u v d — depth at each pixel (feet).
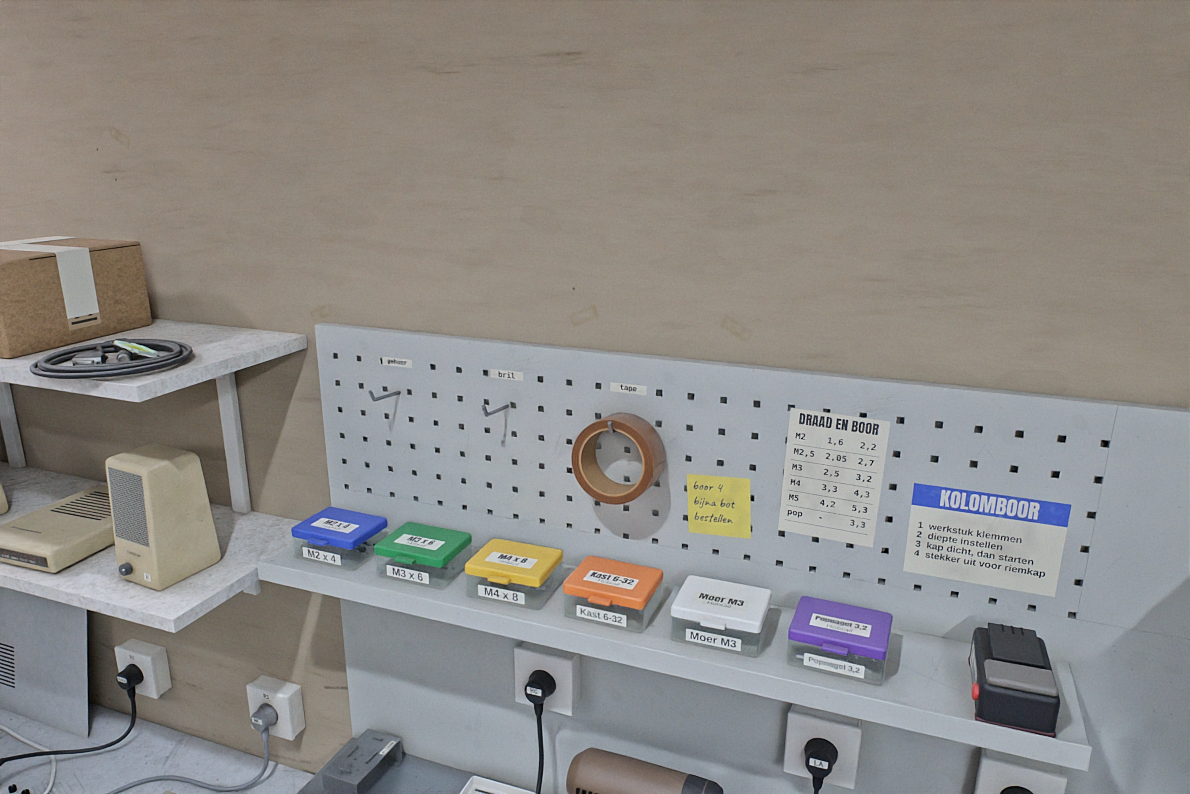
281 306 3.906
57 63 3.999
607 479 3.375
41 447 4.802
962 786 3.244
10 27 4.044
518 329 3.491
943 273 2.849
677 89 3.001
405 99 3.395
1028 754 2.597
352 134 3.526
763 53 2.867
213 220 3.914
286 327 3.929
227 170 3.809
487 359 3.496
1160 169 2.552
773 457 3.162
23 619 5.056
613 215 3.212
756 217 3.022
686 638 3.051
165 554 3.537
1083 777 3.064
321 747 4.628
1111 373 2.748
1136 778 2.995
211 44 3.658
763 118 2.923
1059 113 2.607
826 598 3.237
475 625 3.254
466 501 3.730
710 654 3.000
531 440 3.524
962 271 2.826
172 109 3.828
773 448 3.152
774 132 2.922
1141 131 2.544
